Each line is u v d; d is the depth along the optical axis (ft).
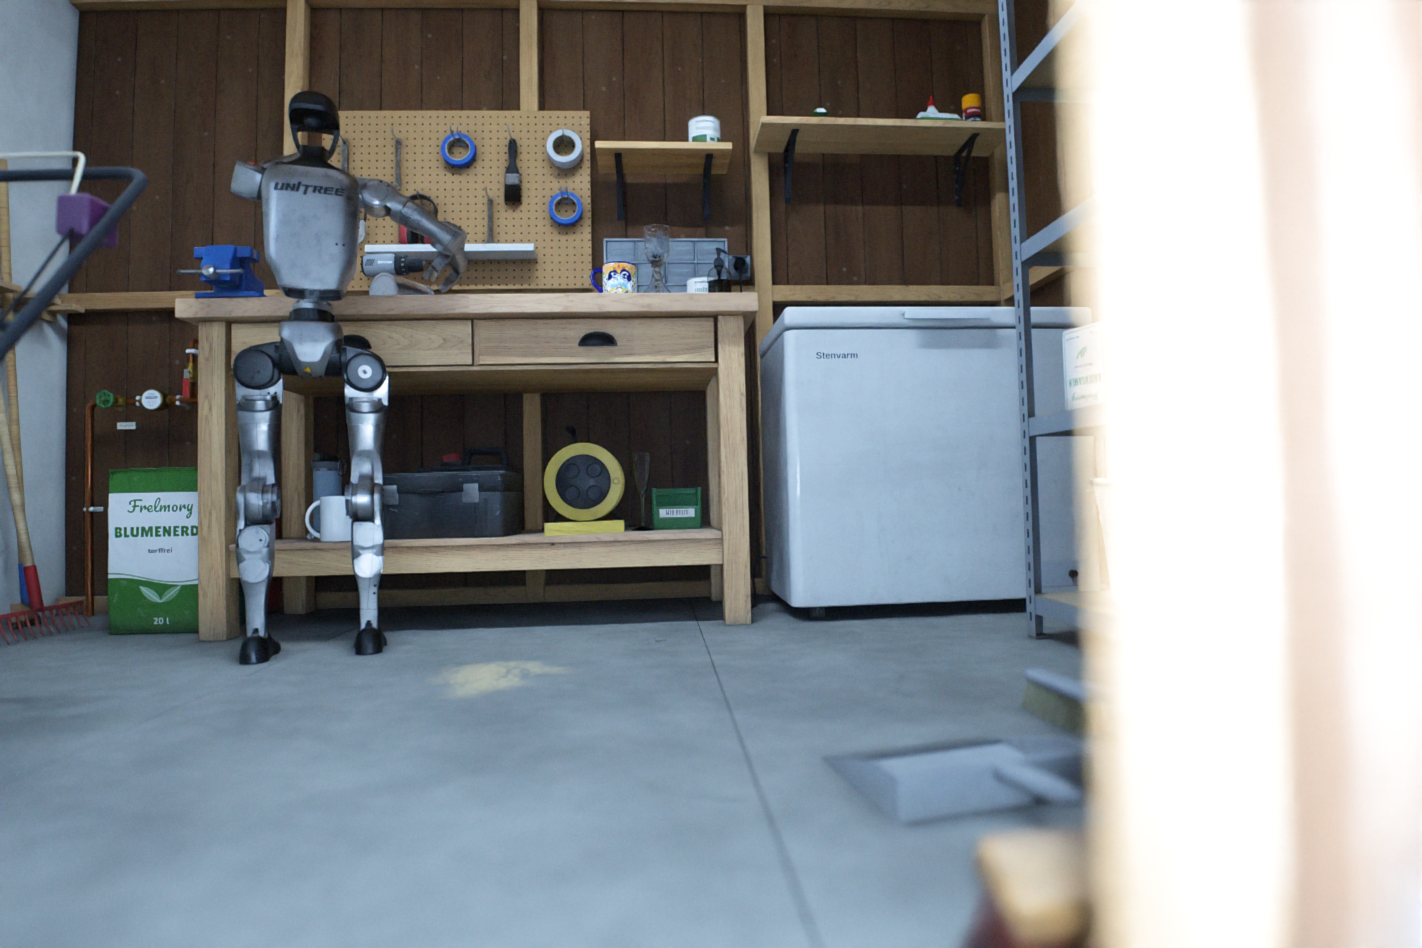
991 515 6.906
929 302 9.047
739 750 3.408
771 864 2.337
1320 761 0.434
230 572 6.488
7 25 7.452
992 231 9.201
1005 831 2.510
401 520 6.830
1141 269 0.593
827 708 4.039
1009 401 6.960
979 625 6.361
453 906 2.122
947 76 9.257
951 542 6.868
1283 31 0.447
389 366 6.748
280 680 4.921
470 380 7.289
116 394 8.362
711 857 2.394
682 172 8.732
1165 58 0.554
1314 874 0.437
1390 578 0.393
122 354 8.383
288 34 8.488
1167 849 0.572
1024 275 5.918
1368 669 0.403
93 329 8.367
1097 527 7.009
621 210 8.663
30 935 1.950
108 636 6.677
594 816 2.727
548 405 8.732
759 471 8.758
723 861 2.365
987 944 1.647
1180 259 0.548
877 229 9.112
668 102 8.975
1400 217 0.398
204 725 3.915
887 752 3.284
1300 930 0.447
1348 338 0.412
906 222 9.144
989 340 6.967
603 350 6.770
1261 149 0.469
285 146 8.440
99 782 3.090
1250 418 0.487
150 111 8.504
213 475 6.435
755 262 8.804
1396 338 0.395
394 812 2.785
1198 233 0.528
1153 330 0.581
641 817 2.711
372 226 8.405
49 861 2.379
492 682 4.788
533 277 8.522
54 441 8.127
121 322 8.395
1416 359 0.395
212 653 5.852
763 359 8.153
